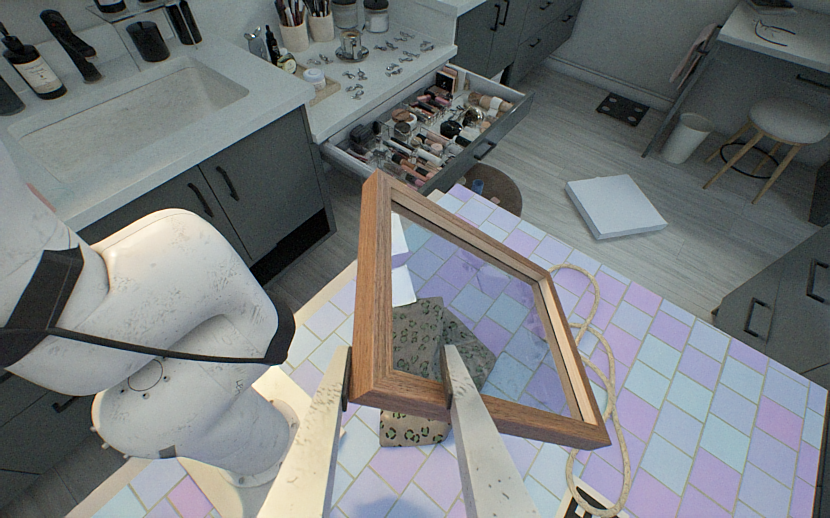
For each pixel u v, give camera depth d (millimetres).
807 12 1957
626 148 2433
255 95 1039
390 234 236
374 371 171
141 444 309
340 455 576
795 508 557
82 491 1242
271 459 525
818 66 1643
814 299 1051
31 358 228
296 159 1202
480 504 125
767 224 2077
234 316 342
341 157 1244
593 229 1980
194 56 1151
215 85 1175
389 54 1514
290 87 1069
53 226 226
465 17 1549
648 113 2682
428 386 187
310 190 1336
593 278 776
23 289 209
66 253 227
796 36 1779
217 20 1301
